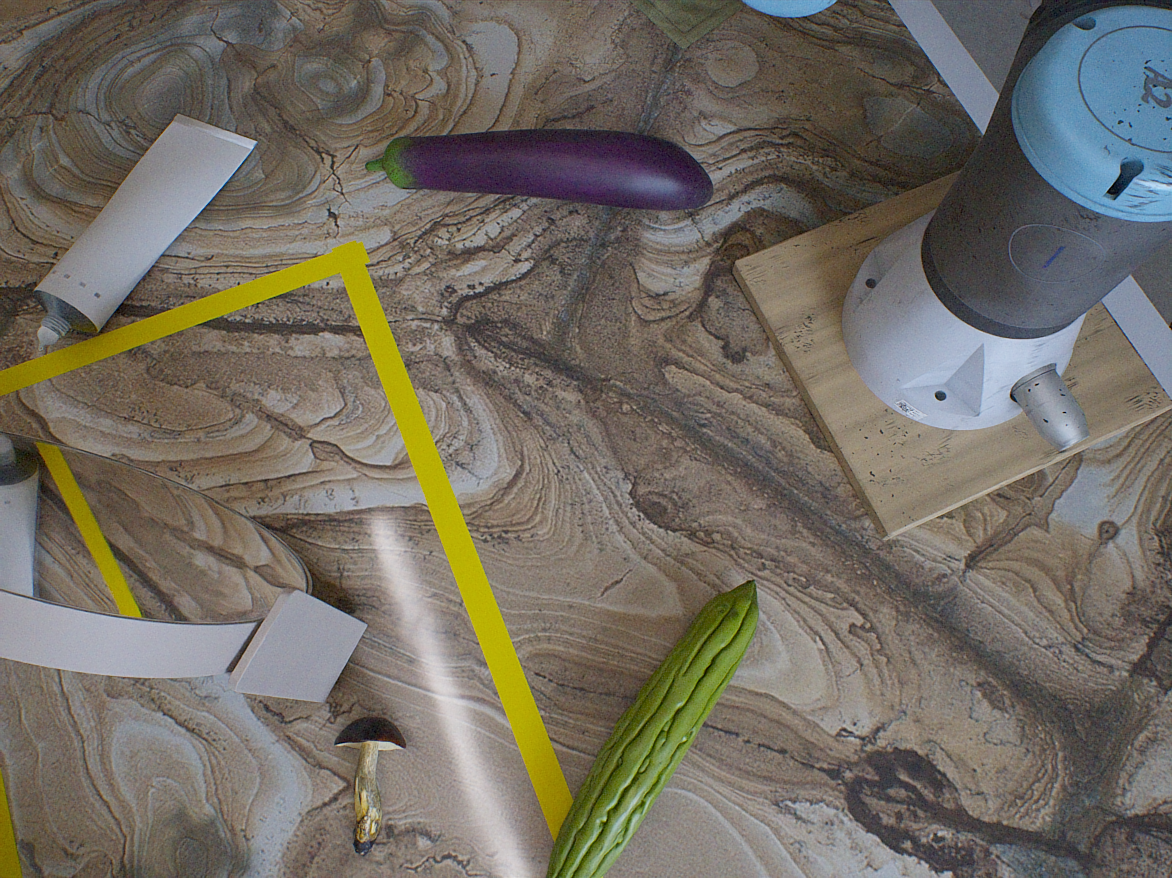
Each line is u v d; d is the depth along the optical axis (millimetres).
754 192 572
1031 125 336
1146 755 459
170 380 530
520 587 488
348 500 505
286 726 465
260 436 518
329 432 519
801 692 469
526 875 441
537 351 535
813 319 525
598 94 598
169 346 537
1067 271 372
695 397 525
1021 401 463
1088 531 498
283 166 580
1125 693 469
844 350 519
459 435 518
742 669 473
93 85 602
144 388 528
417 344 537
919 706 467
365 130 589
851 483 505
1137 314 546
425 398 526
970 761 458
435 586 489
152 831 448
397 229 564
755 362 533
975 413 482
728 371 531
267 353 536
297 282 551
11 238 563
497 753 460
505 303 546
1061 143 325
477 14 621
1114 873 440
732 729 463
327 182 576
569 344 537
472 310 545
